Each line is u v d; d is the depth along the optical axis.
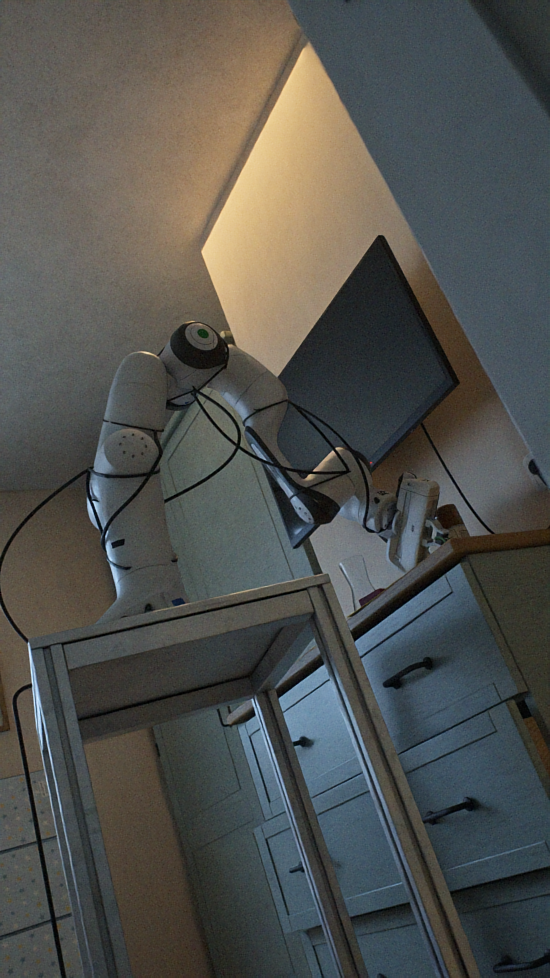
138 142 2.434
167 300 3.091
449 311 1.849
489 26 0.445
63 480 4.006
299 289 2.356
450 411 1.860
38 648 1.033
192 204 2.713
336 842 1.526
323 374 2.021
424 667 1.340
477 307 0.455
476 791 1.212
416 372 1.734
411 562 1.611
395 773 1.055
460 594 1.266
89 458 3.904
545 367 0.418
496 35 0.442
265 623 1.124
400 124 0.503
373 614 1.432
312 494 1.602
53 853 3.044
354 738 1.093
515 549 1.339
